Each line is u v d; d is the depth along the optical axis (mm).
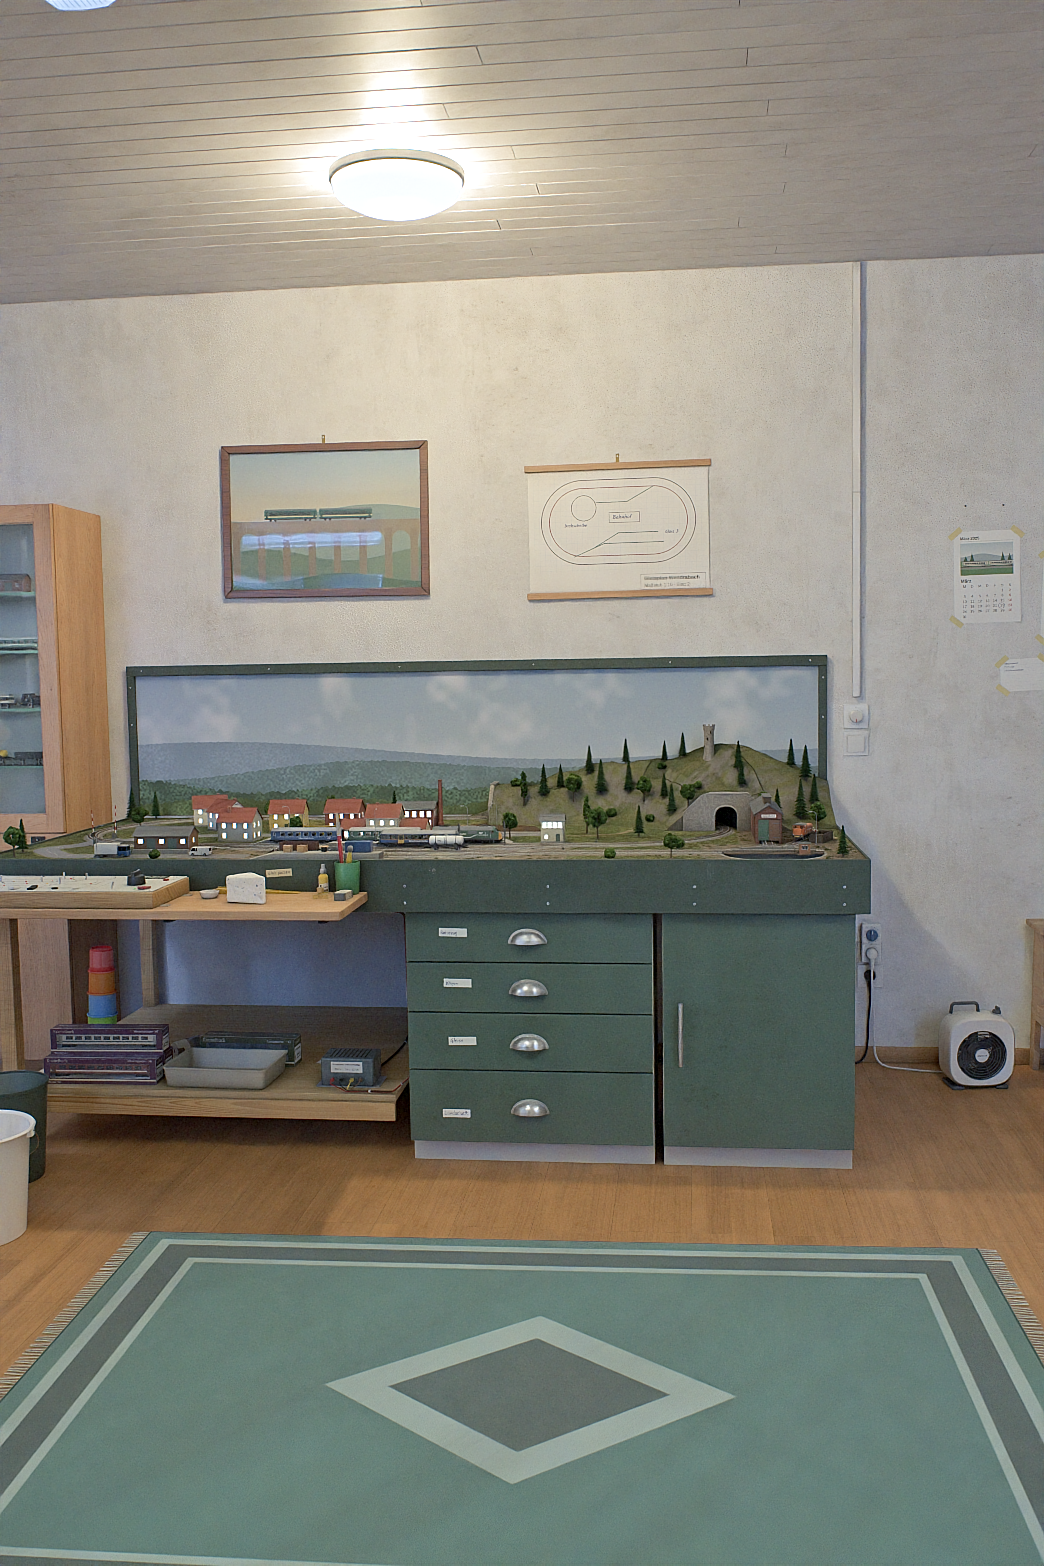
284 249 4163
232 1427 2403
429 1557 2039
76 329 4692
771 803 3934
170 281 4479
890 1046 4580
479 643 4627
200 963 4834
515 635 4611
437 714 4658
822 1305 2832
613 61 2906
